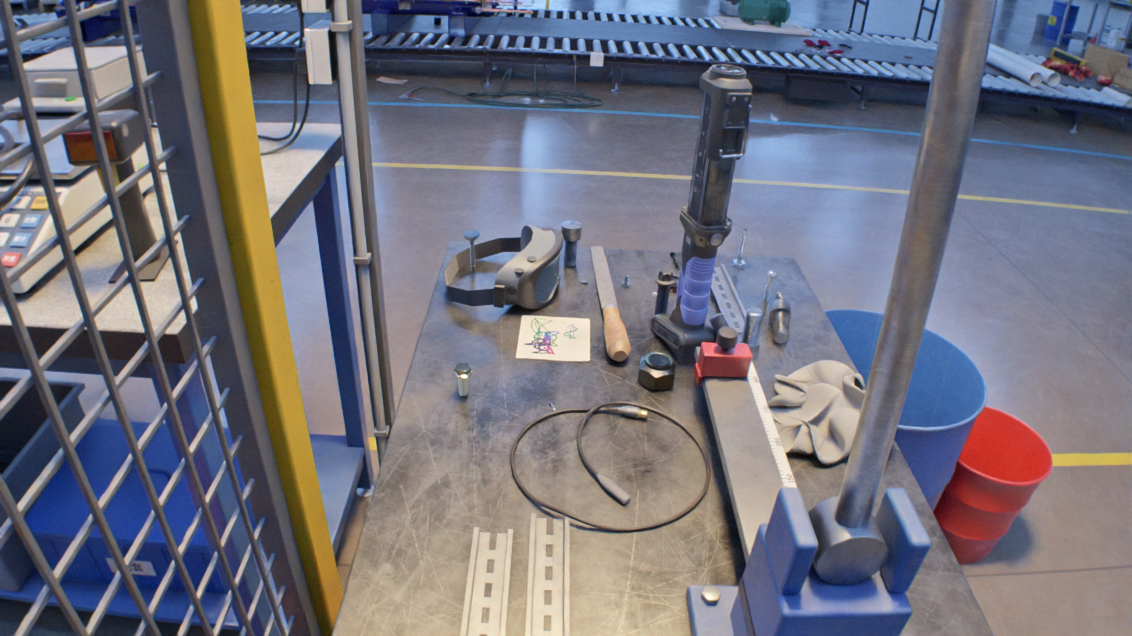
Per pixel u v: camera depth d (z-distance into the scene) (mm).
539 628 559
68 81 1089
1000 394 2183
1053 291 2807
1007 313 2630
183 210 478
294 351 2224
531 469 714
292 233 2926
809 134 4432
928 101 309
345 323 1460
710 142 741
